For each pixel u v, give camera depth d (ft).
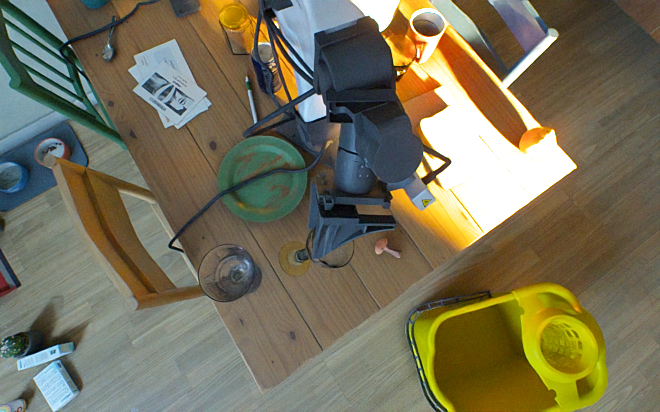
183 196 2.562
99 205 2.481
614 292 4.812
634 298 4.794
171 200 2.553
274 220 2.452
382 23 2.701
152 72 2.822
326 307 2.368
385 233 2.508
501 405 3.447
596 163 5.317
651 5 4.947
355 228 1.525
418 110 2.744
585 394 3.217
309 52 1.915
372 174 1.458
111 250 2.331
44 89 2.830
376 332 4.638
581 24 5.996
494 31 5.936
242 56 2.886
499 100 2.805
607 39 5.921
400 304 4.736
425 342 3.607
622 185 5.228
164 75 2.816
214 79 2.825
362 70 1.207
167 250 4.891
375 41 1.209
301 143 2.645
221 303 2.367
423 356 3.691
